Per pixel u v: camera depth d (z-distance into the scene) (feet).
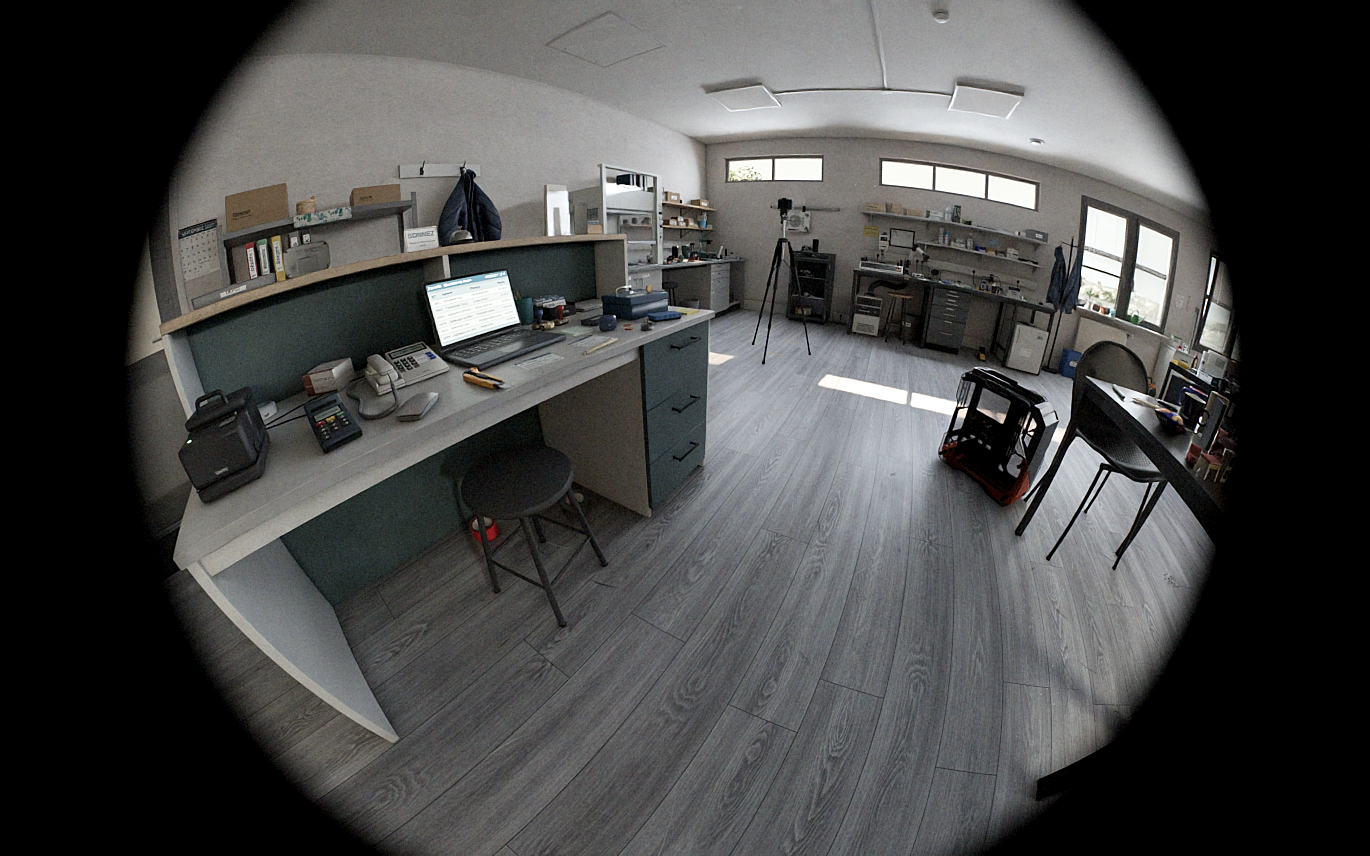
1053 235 8.836
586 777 1.624
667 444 4.272
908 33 4.178
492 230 7.494
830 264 13.505
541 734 1.908
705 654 2.723
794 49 5.968
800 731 1.964
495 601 3.100
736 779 1.642
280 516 1.049
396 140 5.161
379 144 4.876
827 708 2.117
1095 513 3.358
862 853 0.905
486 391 2.165
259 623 0.858
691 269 14.281
